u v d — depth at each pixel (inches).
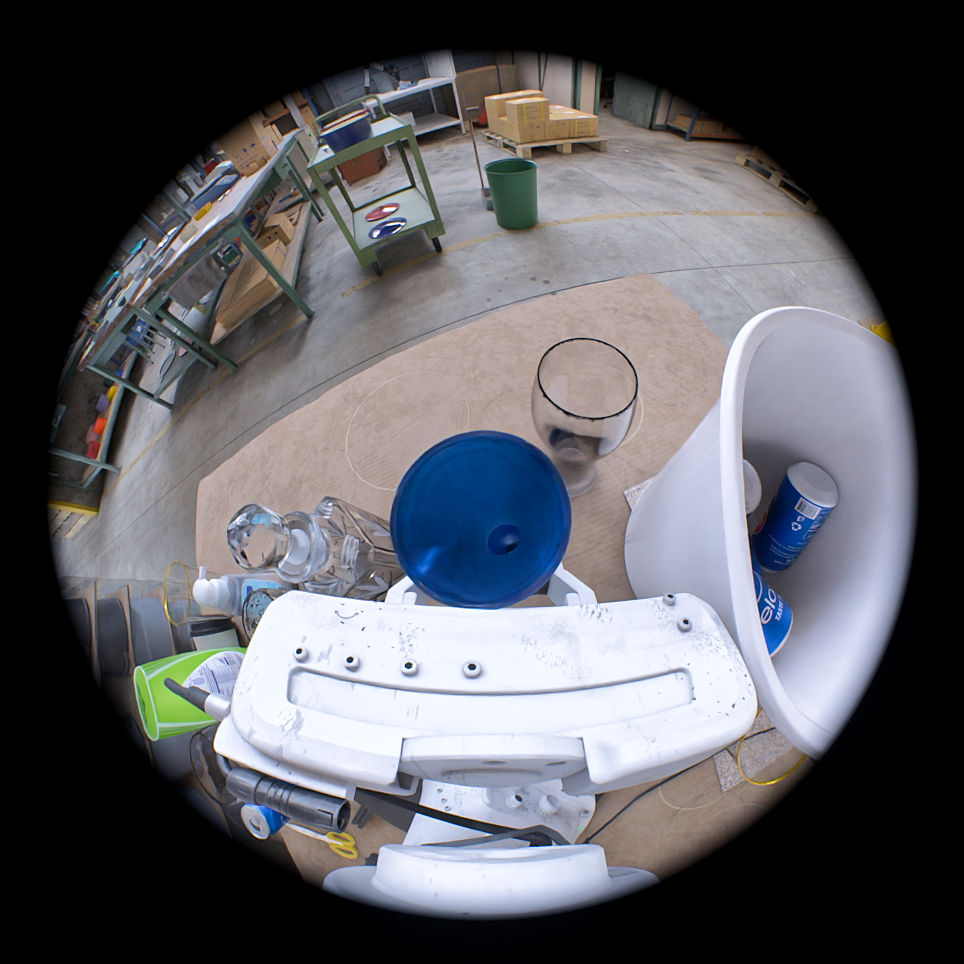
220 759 2.16
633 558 11.56
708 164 63.95
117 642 15.17
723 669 2.94
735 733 2.01
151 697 5.66
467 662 3.61
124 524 61.05
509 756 2.18
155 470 62.10
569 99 68.07
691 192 58.02
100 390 75.47
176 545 52.30
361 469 17.09
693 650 3.49
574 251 53.60
